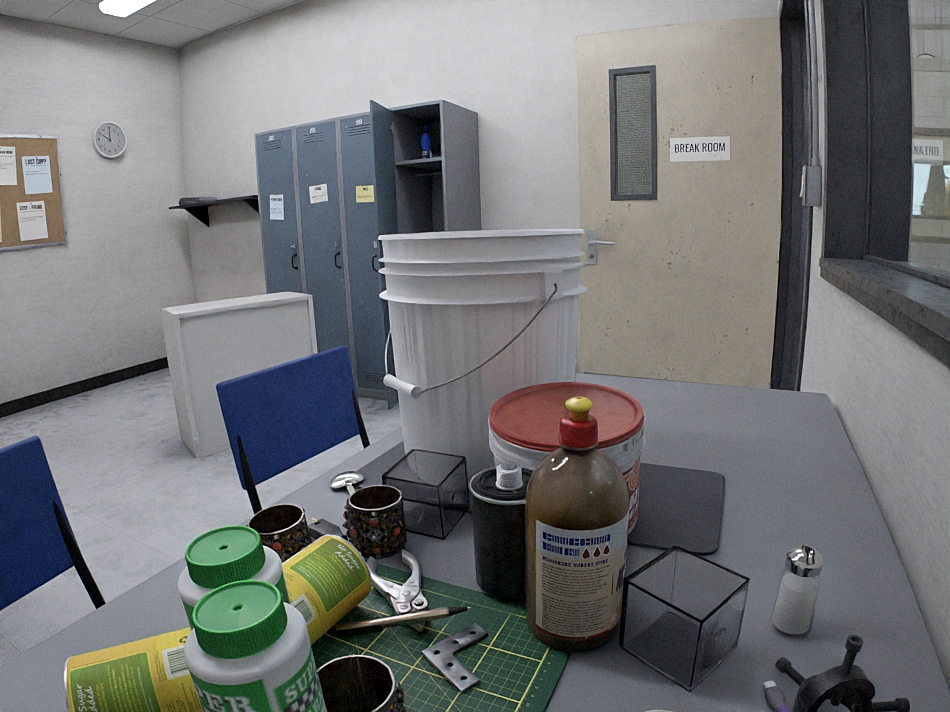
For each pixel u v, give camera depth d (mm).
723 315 2758
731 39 2433
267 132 3548
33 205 3420
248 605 192
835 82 1205
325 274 3587
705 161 2631
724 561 582
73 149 3658
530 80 3207
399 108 3102
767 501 704
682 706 393
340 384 1394
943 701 348
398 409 3422
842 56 1181
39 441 797
